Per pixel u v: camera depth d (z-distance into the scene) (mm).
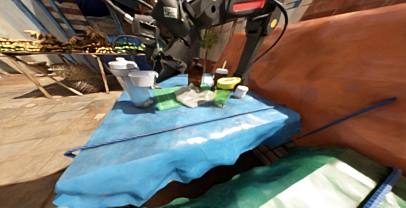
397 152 261
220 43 2166
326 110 365
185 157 232
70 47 1349
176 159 226
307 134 420
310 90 382
